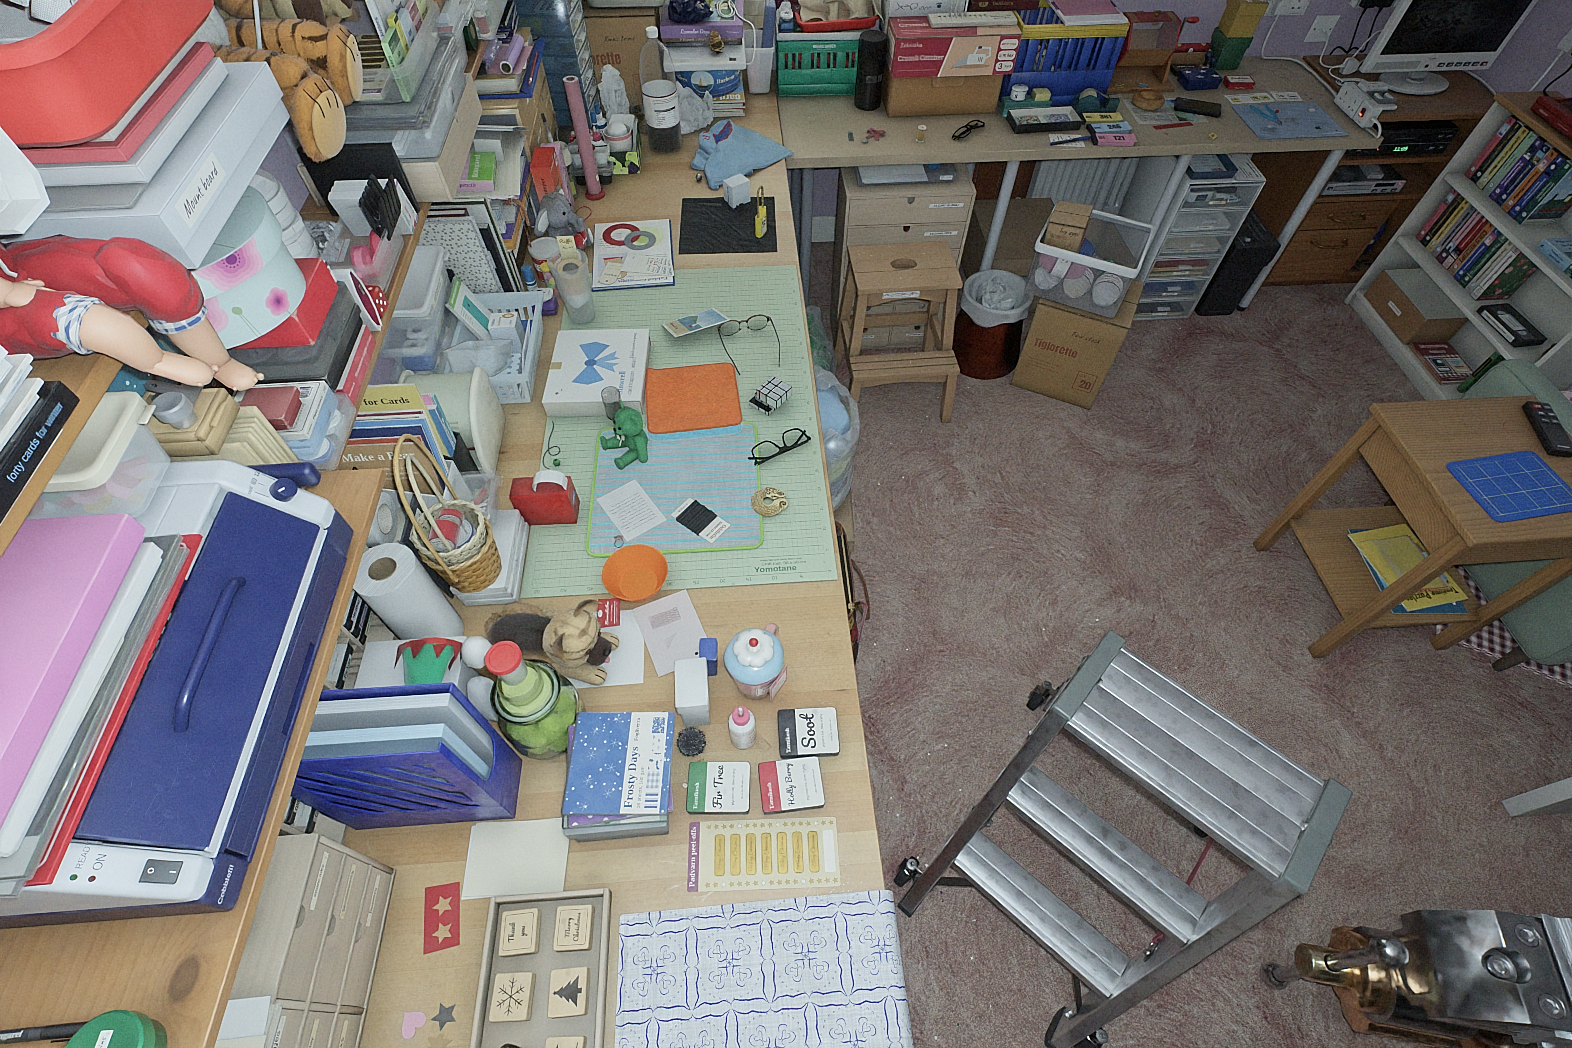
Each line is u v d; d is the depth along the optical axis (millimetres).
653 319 1849
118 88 628
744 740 1195
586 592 1399
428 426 1294
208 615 705
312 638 799
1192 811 1174
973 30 2287
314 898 919
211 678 685
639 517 1494
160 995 632
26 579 608
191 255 708
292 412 908
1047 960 1711
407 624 1219
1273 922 1757
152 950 651
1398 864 1832
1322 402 2742
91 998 630
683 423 1636
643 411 1668
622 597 1375
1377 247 3112
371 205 1149
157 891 597
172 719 650
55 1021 621
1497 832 1876
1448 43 2511
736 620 1370
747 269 1966
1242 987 1682
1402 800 1920
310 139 902
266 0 952
